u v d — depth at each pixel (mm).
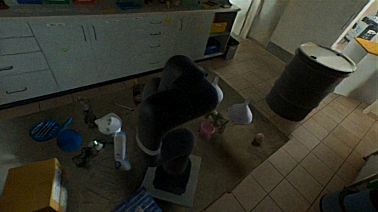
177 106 329
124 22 1817
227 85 1229
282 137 987
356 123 2695
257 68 3301
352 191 1629
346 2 2656
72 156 704
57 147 718
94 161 706
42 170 588
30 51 1529
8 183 549
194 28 2413
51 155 693
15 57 1500
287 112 2391
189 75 373
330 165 2048
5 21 1310
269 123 1046
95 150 738
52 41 1569
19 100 1757
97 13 1628
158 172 635
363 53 2770
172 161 575
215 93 378
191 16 2252
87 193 626
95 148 744
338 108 2886
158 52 2329
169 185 616
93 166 693
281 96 2352
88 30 1675
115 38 1873
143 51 2183
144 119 327
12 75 1572
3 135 714
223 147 868
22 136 724
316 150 2167
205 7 2328
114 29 1806
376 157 2110
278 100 2415
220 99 1097
